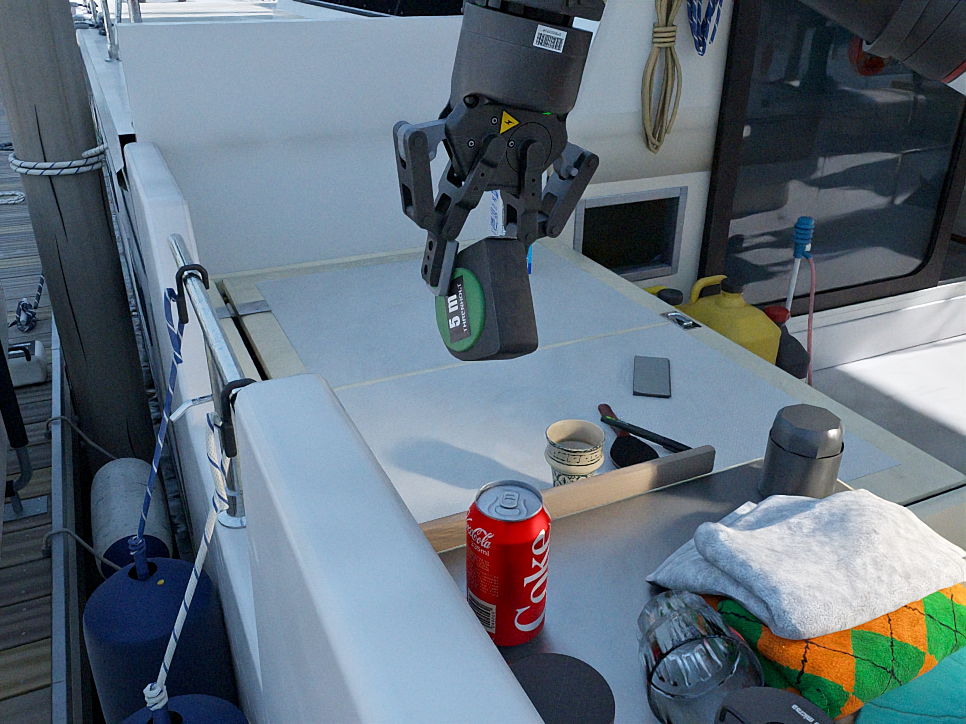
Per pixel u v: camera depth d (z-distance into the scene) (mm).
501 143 480
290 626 520
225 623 1393
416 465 1210
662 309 1751
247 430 552
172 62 1713
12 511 2172
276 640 622
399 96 1945
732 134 2381
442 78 1971
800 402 1389
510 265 505
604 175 2303
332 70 1856
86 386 2680
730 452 1248
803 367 2402
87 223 2470
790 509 721
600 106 2207
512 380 1452
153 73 1707
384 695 344
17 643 1770
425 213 488
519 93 454
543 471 1198
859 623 598
